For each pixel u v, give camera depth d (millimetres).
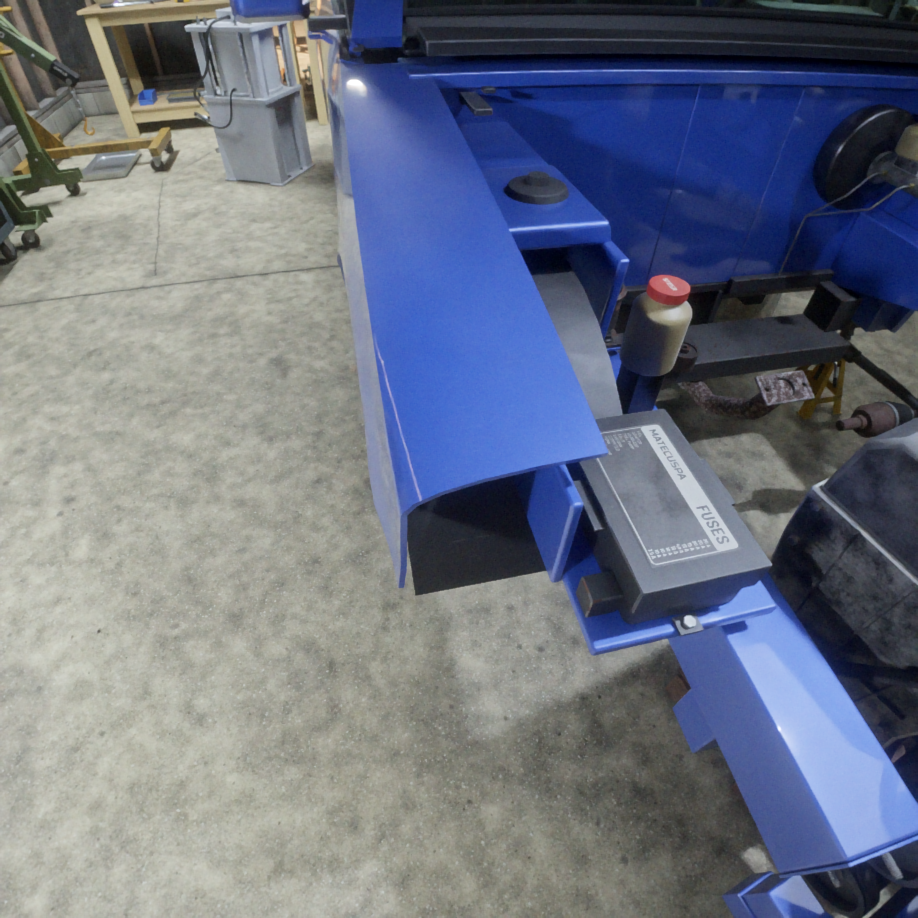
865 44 1031
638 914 929
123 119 3965
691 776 1089
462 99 871
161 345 2119
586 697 1203
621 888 957
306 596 1369
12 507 1549
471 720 1167
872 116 1038
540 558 640
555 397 451
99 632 1288
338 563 1438
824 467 1699
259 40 2843
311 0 3751
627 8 952
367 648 1277
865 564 523
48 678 1206
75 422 1806
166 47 4394
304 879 962
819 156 1129
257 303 2337
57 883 938
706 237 1239
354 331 610
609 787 1076
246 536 1494
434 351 484
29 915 900
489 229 586
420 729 1152
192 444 1739
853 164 1089
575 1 2397
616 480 507
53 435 1762
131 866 964
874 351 2155
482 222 594
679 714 666
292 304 2332
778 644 511
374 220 602
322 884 957
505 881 965
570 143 1017
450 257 556
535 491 531
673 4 1949
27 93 3685
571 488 445
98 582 1384
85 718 1148
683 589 437
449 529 608
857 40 1049
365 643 1286
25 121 2831
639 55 1025
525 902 943
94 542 1470
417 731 1149
